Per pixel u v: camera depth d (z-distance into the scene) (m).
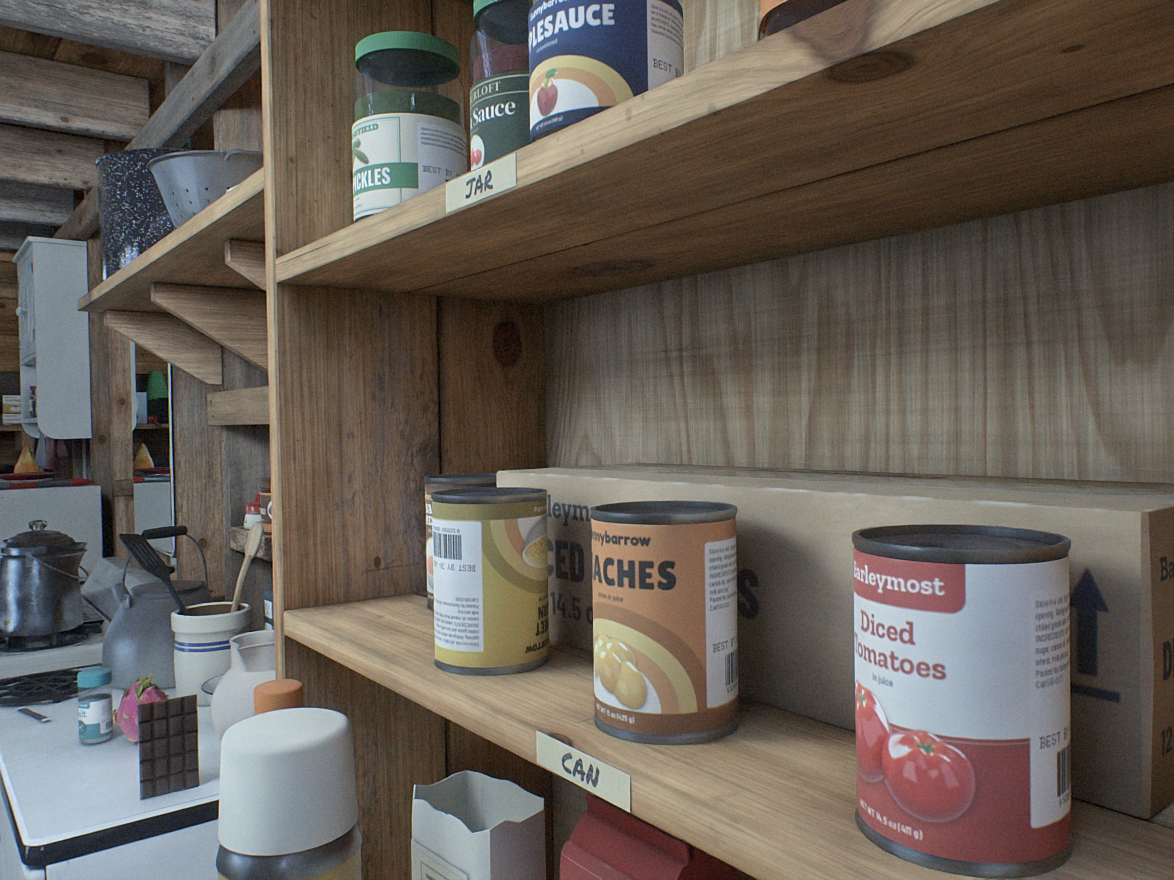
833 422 0.652
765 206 0.517
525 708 0.498
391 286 0.795
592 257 0.670
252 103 1.898
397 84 0.782
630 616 0.443
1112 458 0.503
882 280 0.617
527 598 0.573
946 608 0.310
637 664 0.442
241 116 1.884
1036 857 0.310
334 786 0.577
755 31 0.701
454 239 0.596
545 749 0.461
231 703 1.224
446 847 0.733
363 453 0.816
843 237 0.611
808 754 0.423
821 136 0.390
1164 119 0.375
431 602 0.763
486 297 0.875
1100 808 0.360
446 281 0.780
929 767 0.314
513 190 0.474
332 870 0.571
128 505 2.861
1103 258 0.505
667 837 0.644
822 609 0.463
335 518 0.800
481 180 0.497
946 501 0.410
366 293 0.817
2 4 1.621
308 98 0.784
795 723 0.466
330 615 0.749
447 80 0.775
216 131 1.876
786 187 0.475
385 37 0.705
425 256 0.655
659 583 0.438
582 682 0.545
